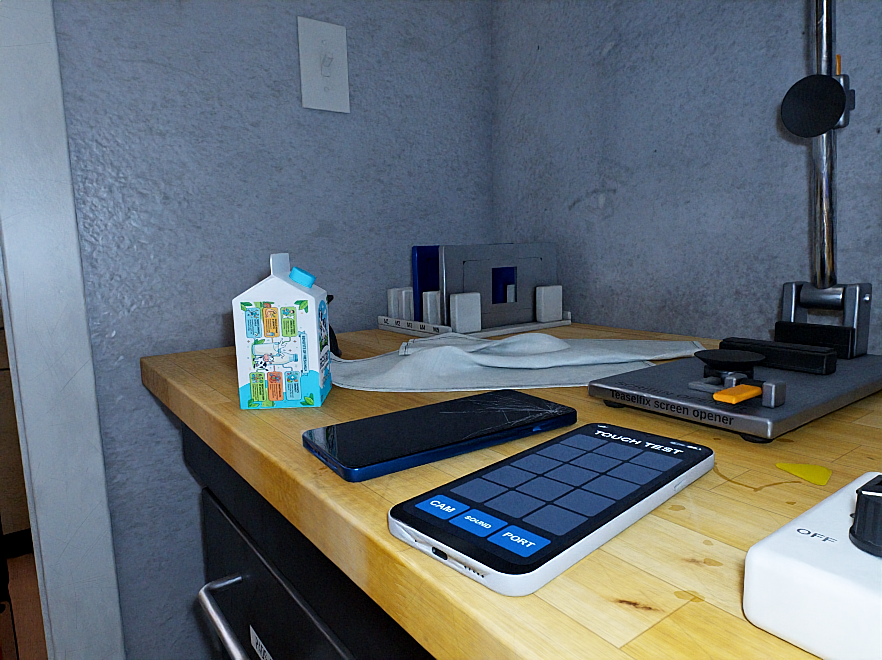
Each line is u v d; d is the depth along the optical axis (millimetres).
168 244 699
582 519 232
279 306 429
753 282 657
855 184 569
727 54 654
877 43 544
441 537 221
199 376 560
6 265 597
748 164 648
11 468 1891
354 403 449
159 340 703
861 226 569
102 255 660
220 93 717
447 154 926
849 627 156
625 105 766
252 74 737
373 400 456
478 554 209
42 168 606
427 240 919
